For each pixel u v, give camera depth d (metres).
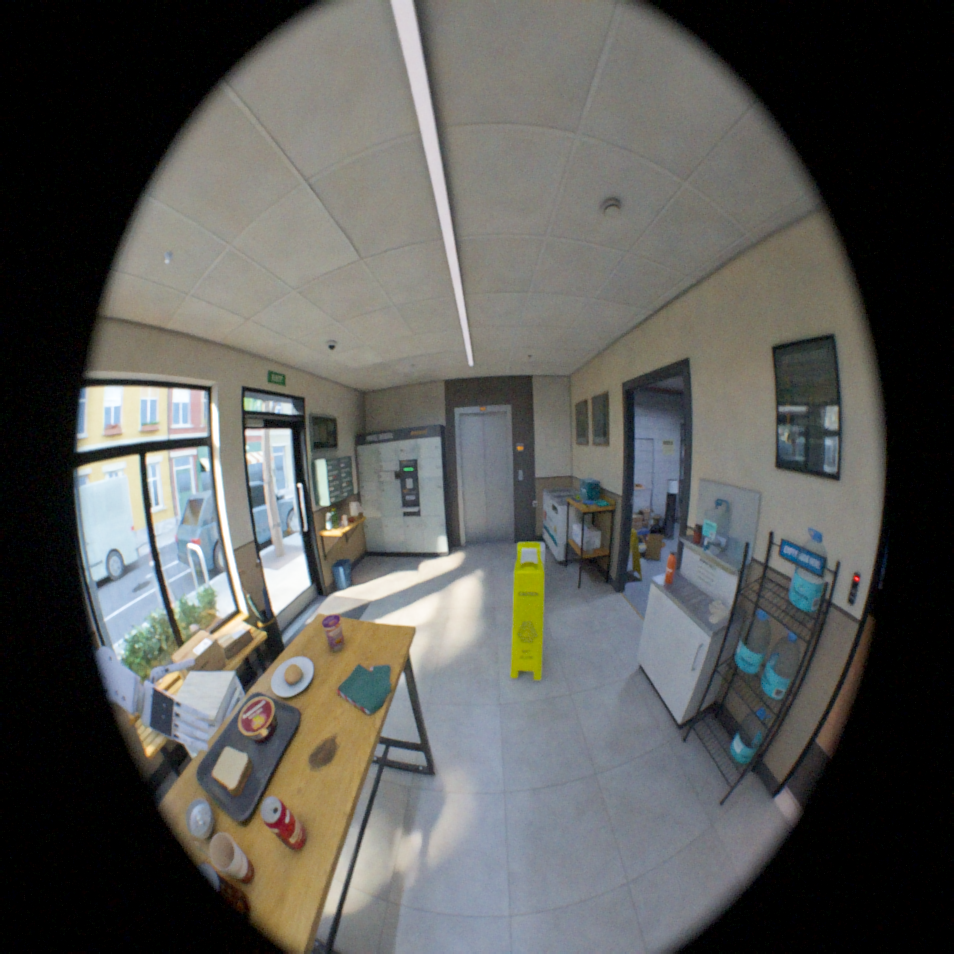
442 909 0.371
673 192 0.537
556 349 2.867
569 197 0.776
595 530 3.007
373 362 2.808
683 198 0.536
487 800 0.900
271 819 0.151
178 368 0.733
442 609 2.712
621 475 2.563
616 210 0.744
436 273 1.371
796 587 0.383
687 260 0.900
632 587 2.654
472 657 2.003
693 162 0.347
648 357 1.839
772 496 0.678
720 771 0.489
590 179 0.652
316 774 0.344
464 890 0.463
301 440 2.534
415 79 0.270
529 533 4.488
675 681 1.054
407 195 0.752
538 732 1.279
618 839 0.548
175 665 0.157
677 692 1.011
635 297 1.489
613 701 1.356
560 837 0.657
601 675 1.608
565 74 0.260
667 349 1.549
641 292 1.402
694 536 1.247
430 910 0.359
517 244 1.141
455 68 0.269
